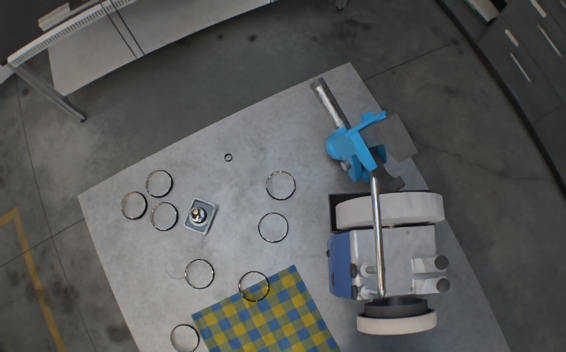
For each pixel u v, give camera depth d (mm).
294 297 785
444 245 807
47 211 1706
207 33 1922
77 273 1635
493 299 1589
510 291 1594
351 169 699
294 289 789
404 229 614
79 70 1626
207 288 792
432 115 1801
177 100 1830
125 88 1853
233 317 776
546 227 1662
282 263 803
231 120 879
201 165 855
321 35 1910
